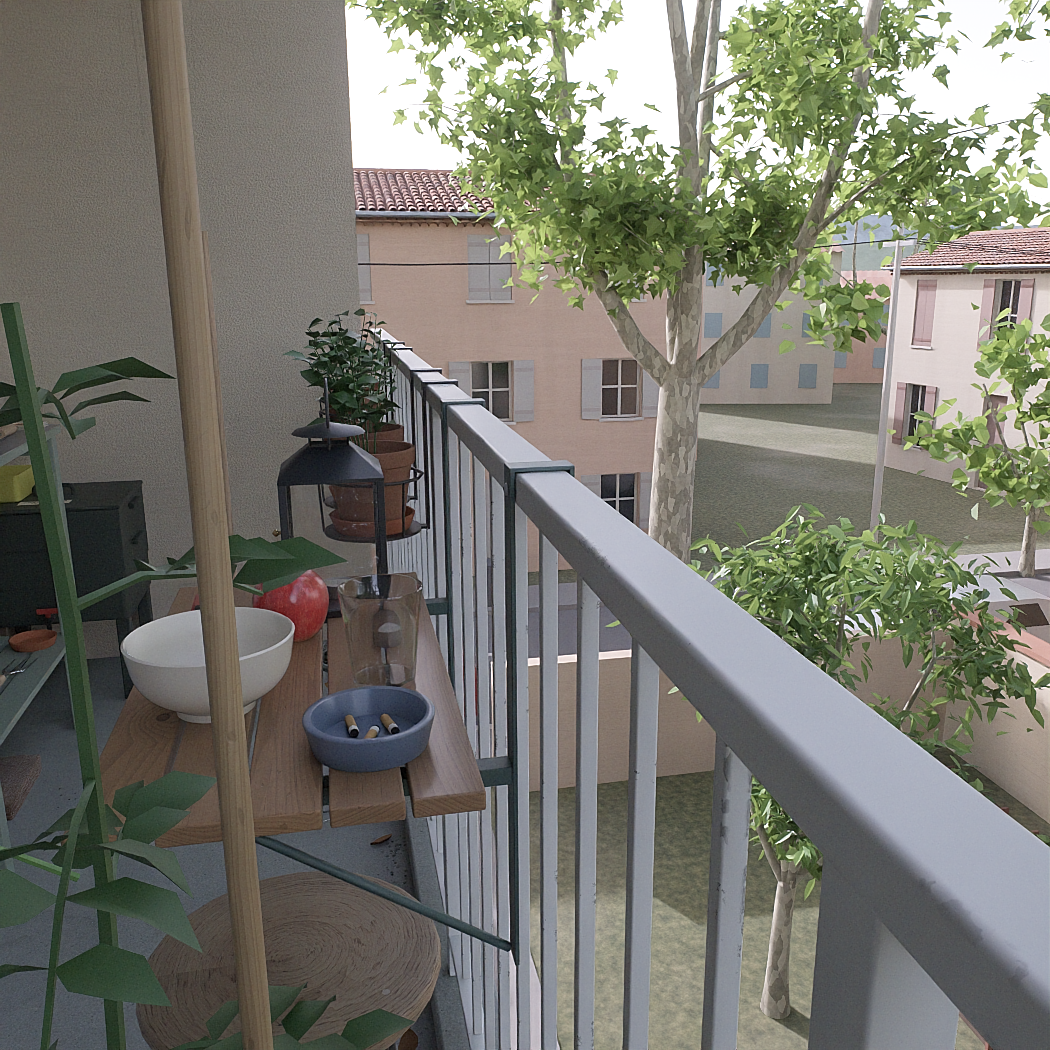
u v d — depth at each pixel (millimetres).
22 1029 1494
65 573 337
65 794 2181
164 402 2834
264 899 1090
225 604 340
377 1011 451
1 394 363
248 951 375
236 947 375
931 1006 264
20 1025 1502
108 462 2842
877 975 257
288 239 2797
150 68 296
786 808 289
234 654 347
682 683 373
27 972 1617
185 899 1808
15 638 2374
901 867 230
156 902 301
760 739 305
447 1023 1423
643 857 504
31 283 2682
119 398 413
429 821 1820
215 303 2798
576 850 631
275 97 2699
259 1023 384
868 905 247
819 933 284
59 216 2656
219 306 2802
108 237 2695
